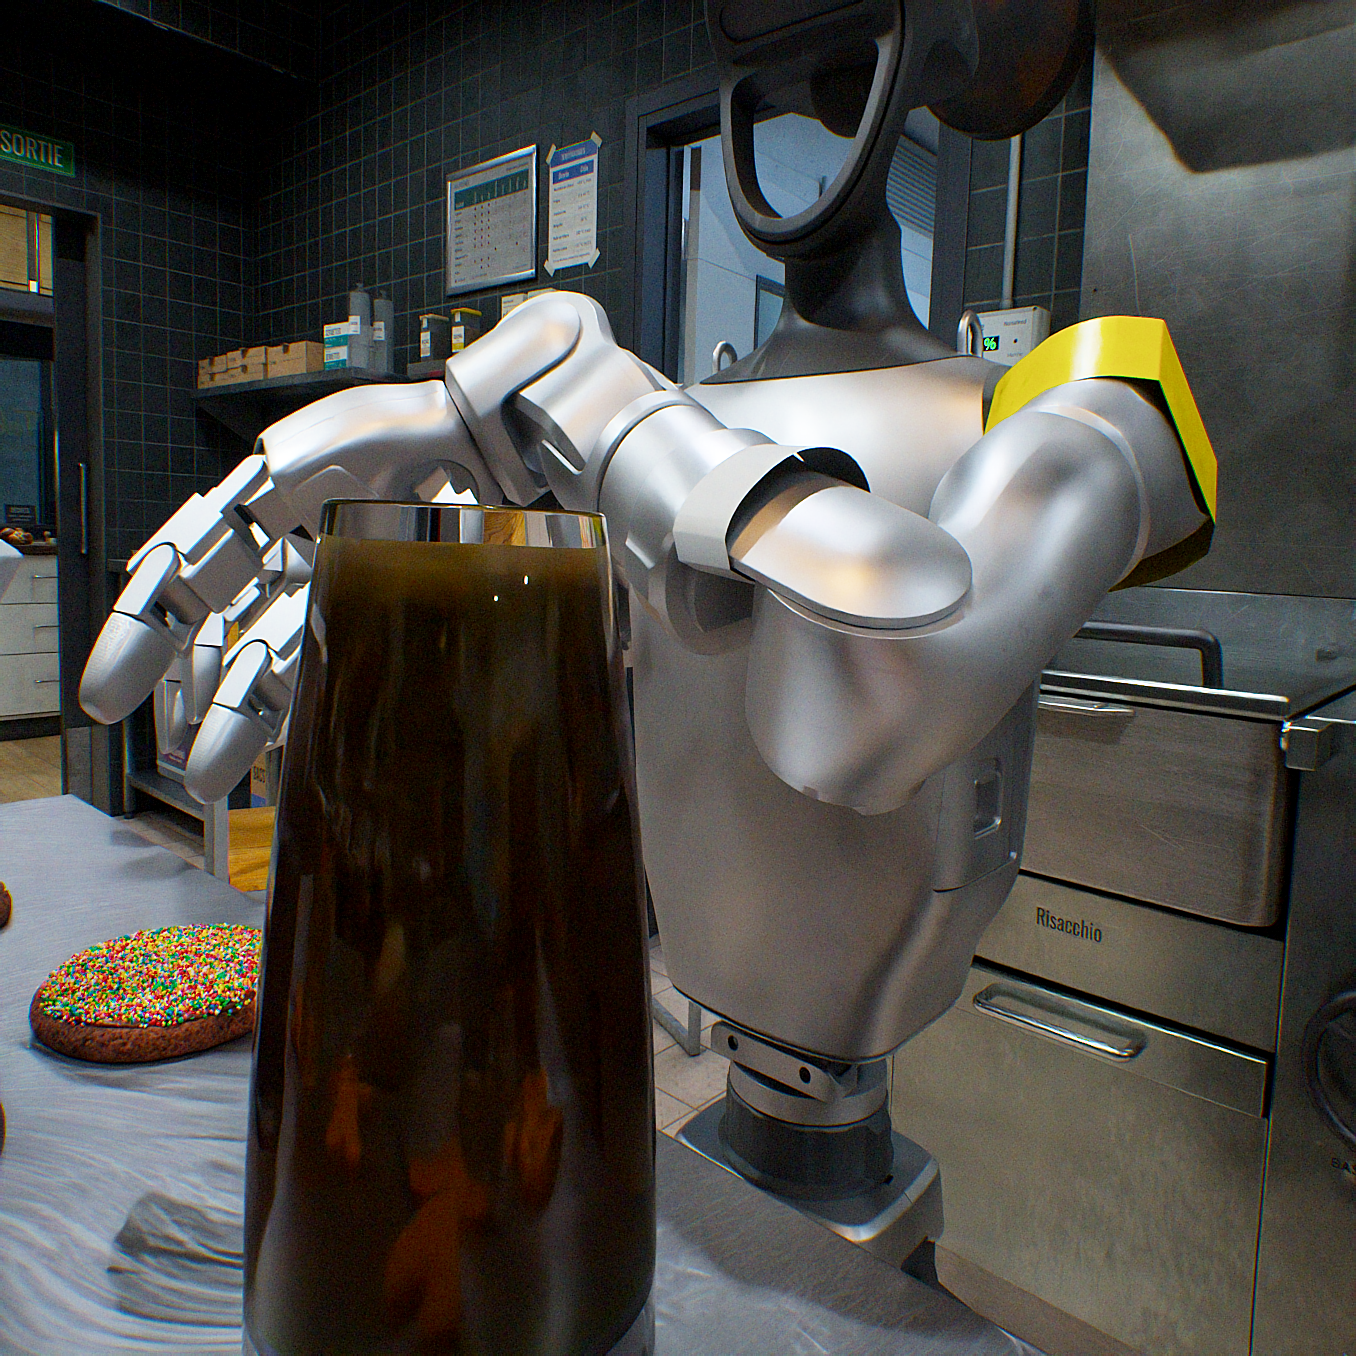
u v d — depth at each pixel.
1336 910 1.152
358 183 3.751
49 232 5.767
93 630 4.077
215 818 1.846
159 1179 0.268
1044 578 0.307
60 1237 0.245
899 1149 0.556
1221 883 1.181
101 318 3.904
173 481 4.154
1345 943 1.147
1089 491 0.329
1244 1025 1.221
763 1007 0.495
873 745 0.286
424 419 0.397
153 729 4.174
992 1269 1.457
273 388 3.688
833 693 0.282
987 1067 1.448
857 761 0.291
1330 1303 1.174
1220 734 1.175
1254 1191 1.221
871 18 0.452
